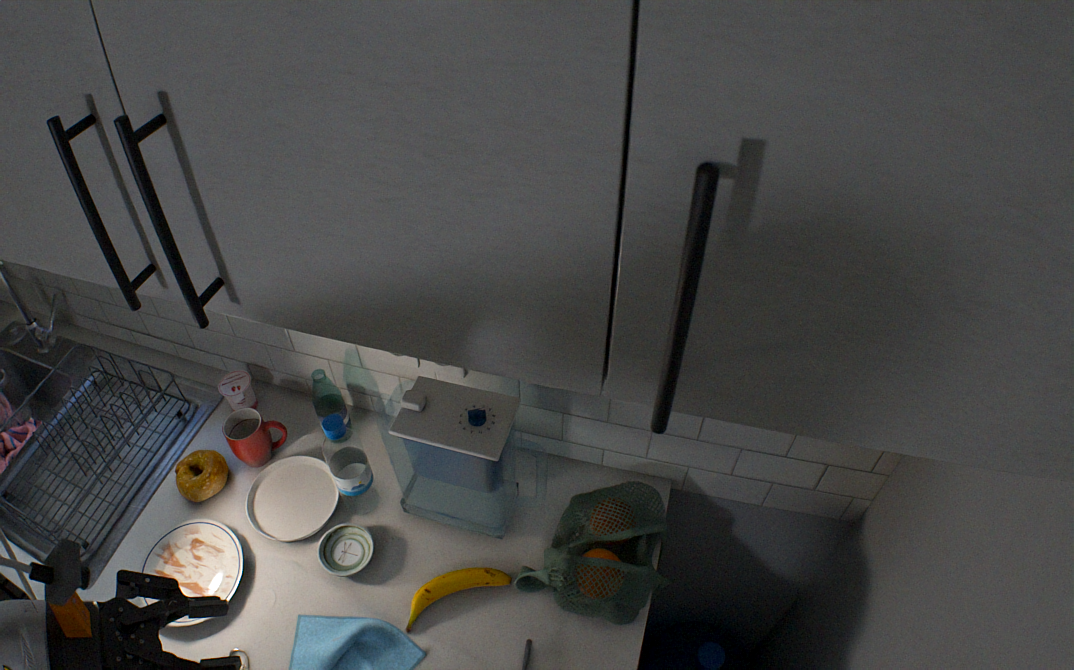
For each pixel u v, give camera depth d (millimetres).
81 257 577
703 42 288
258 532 961
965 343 351
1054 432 371
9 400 1266
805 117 296
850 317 367
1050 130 250
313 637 849
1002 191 282
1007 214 289
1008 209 287
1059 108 241
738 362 419
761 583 1241
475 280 438
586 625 874
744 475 1004
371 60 344
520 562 953
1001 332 337
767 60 283
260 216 456
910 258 328
